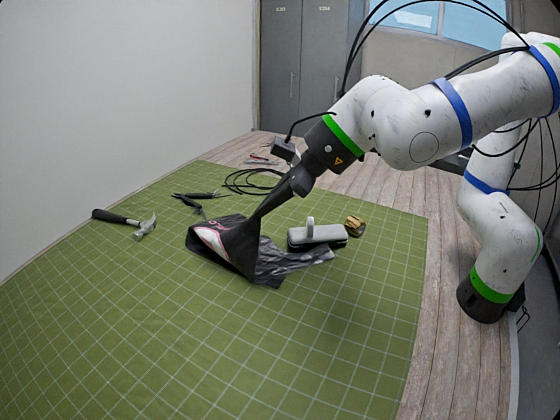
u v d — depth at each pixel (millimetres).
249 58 1398
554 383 707
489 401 326
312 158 493
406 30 1582
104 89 742
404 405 367
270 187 1013
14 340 388
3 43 345
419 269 660
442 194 1019
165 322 520
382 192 1014
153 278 624
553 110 246
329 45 1482
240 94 1436
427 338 483
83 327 475
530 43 295
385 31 1656
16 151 524
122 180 931
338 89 1603
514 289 434
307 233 686
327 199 958
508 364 382
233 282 629
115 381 388
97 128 770
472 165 556
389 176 1141
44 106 568
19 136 521
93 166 799
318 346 487
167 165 1125
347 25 1366
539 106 252
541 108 254
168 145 1096
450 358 433
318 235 713
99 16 602
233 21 1173
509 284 430
